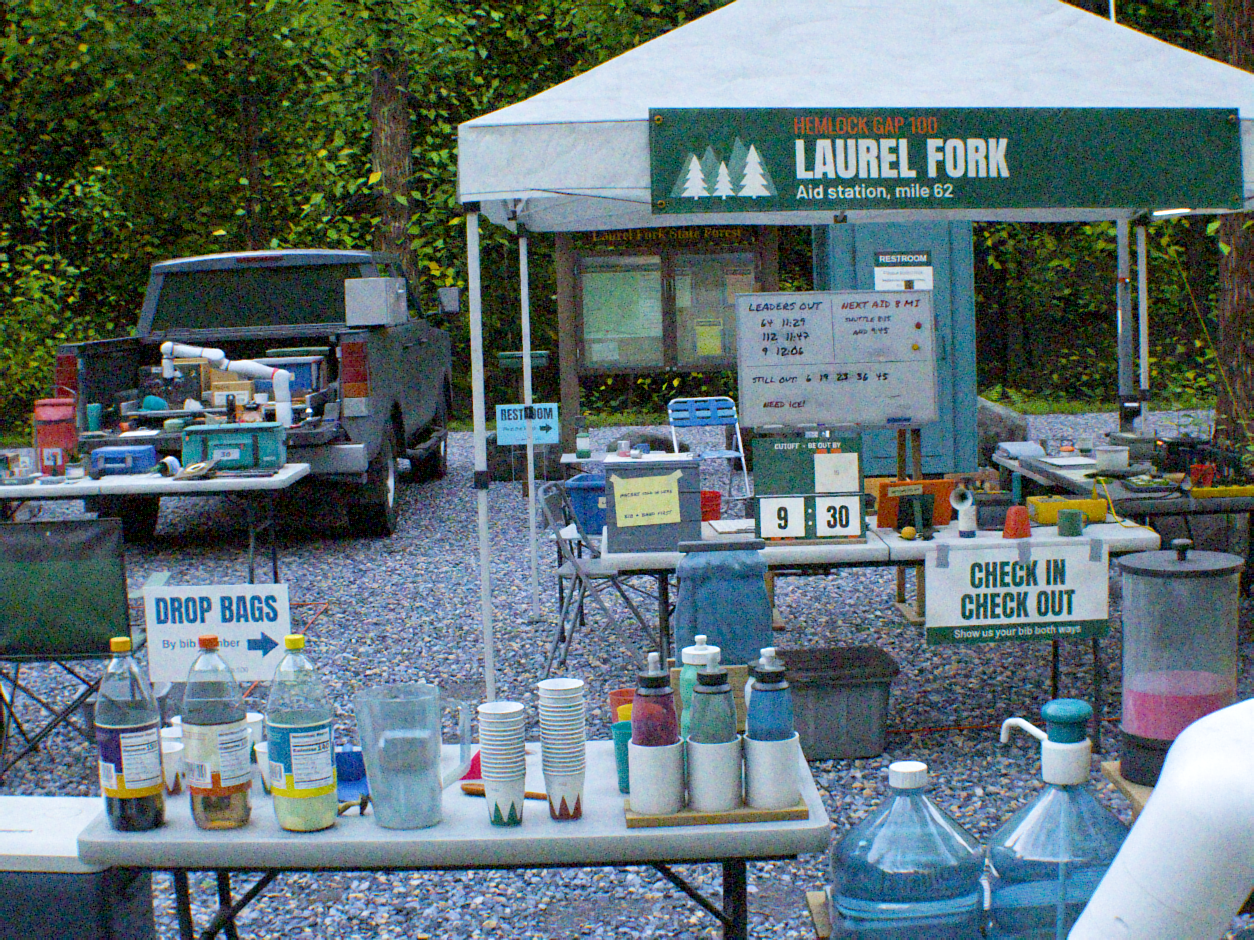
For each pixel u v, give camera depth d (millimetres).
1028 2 6398
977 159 5503
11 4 26039
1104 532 5877
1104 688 6855
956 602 5759
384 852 2800
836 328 8404
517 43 30823
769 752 2841
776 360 8397
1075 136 5491
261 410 10749
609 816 2902
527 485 13917
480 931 4464
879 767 5869
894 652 7722
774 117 5484
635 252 13786
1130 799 2962
